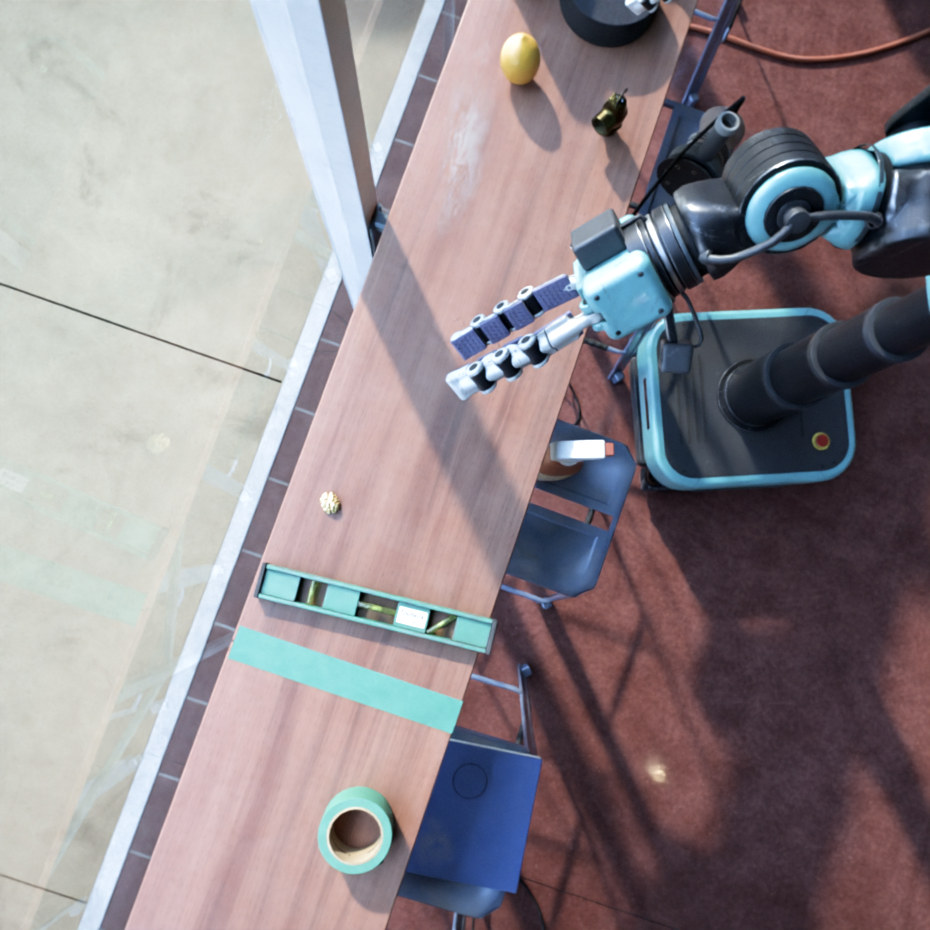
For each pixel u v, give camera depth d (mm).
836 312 2269
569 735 2122
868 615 2199
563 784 2110
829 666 2180
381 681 1060
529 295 613
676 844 2114
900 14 2362
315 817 1040
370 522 1078
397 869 1041
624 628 2156
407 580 1074
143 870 1898
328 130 883
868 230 506
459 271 1115
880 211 495
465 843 1333
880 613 2201
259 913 1026
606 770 2120
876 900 2132
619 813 2112
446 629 1071
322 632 1061
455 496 1088
